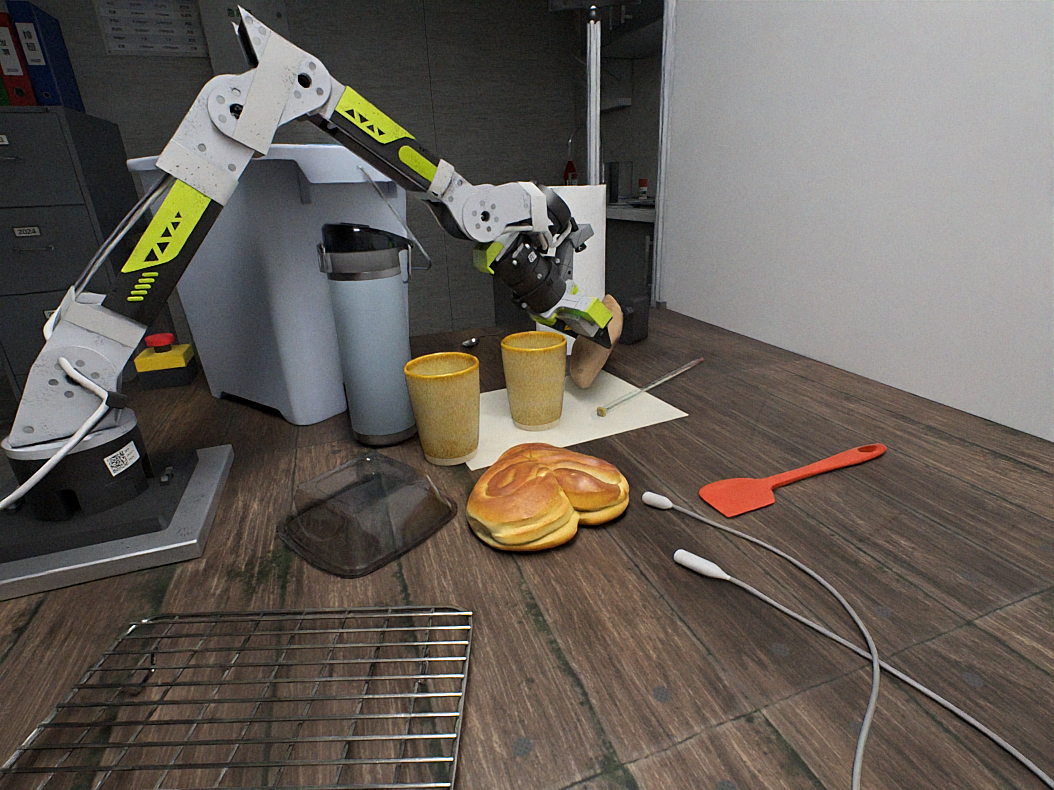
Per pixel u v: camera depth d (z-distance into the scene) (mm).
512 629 376
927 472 546
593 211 879
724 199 1021
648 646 358
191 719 302
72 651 374
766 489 518
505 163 3188
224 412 770
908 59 673
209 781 287
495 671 345
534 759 291
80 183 2071
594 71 1024
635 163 2708
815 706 314
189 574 445
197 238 467
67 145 2027
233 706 329
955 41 622
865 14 715
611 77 2762
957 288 661
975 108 614
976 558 425
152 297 463
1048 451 576
